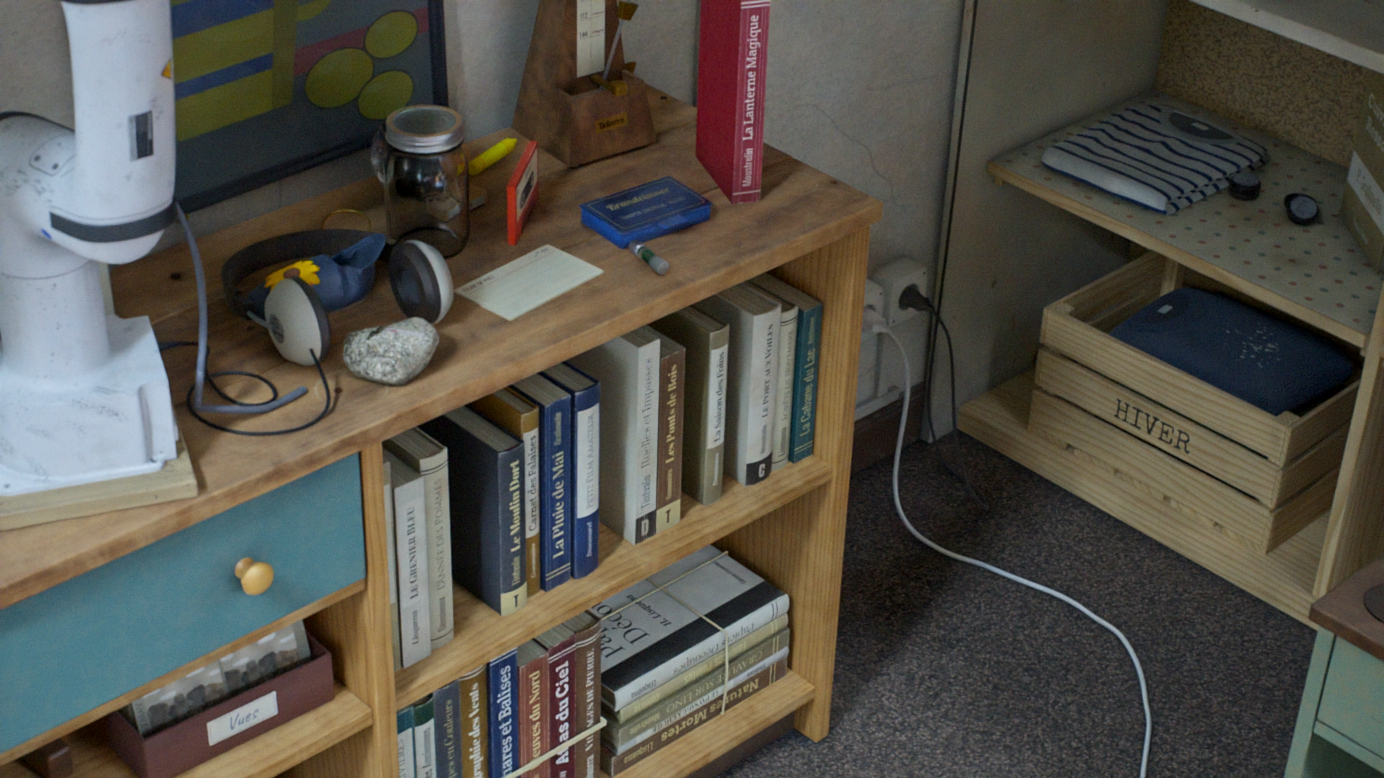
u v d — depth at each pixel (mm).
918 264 2980
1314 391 2972
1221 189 2943
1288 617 2877
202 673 1989
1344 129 2996
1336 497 2766
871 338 3025
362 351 1914
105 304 1930
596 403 2145
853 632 2818
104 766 1986
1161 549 2992
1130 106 3092
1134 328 3039
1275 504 2875
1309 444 2871
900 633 2820
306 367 1947
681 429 2265
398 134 2044
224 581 1852
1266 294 2722
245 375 1932
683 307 2099
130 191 1585
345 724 2046
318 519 1898
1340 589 2148
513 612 2191
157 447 1782
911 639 2811
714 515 2342
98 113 1545
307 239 2099
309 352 1917
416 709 2157
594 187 2253
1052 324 3044
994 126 2968
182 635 1844
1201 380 2901
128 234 1598
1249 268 2764
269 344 1977
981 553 2970
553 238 2160
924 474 3121
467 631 2165
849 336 2335
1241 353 2996
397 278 2008
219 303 2034
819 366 2386
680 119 2393
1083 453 3090
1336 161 3024
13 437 1741
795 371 2369
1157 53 3175
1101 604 2886
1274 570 2894
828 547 2486
